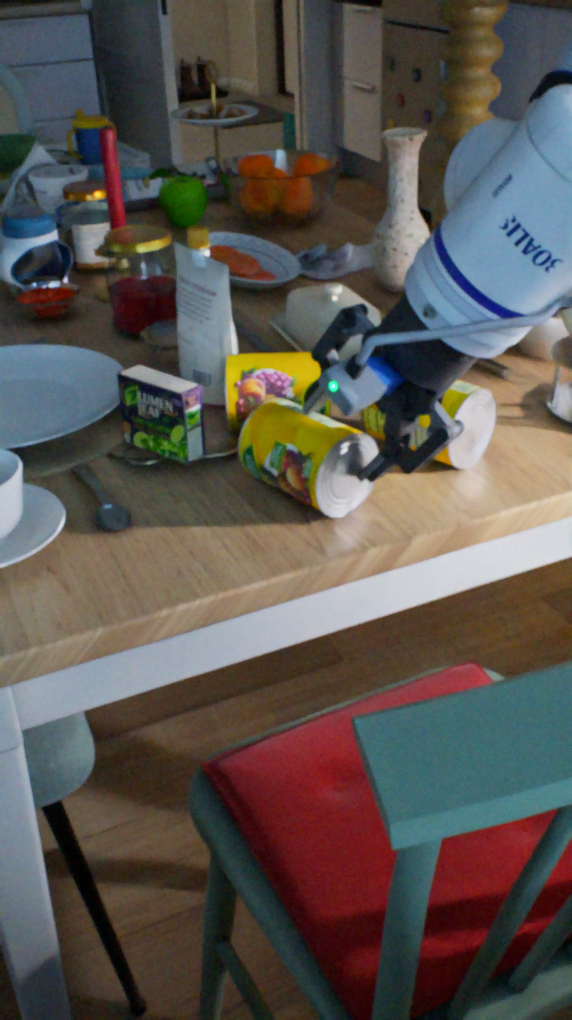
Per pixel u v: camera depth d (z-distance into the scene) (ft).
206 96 23.086
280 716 5.760
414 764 1.593
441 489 3.003
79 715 3.689
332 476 2.794
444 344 2.439
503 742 1.608
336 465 2.789
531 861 1.915
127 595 2.604
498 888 2.859
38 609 2.566
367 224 5.390
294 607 2.978
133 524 2.897
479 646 6.224
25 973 3.133
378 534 2.806
